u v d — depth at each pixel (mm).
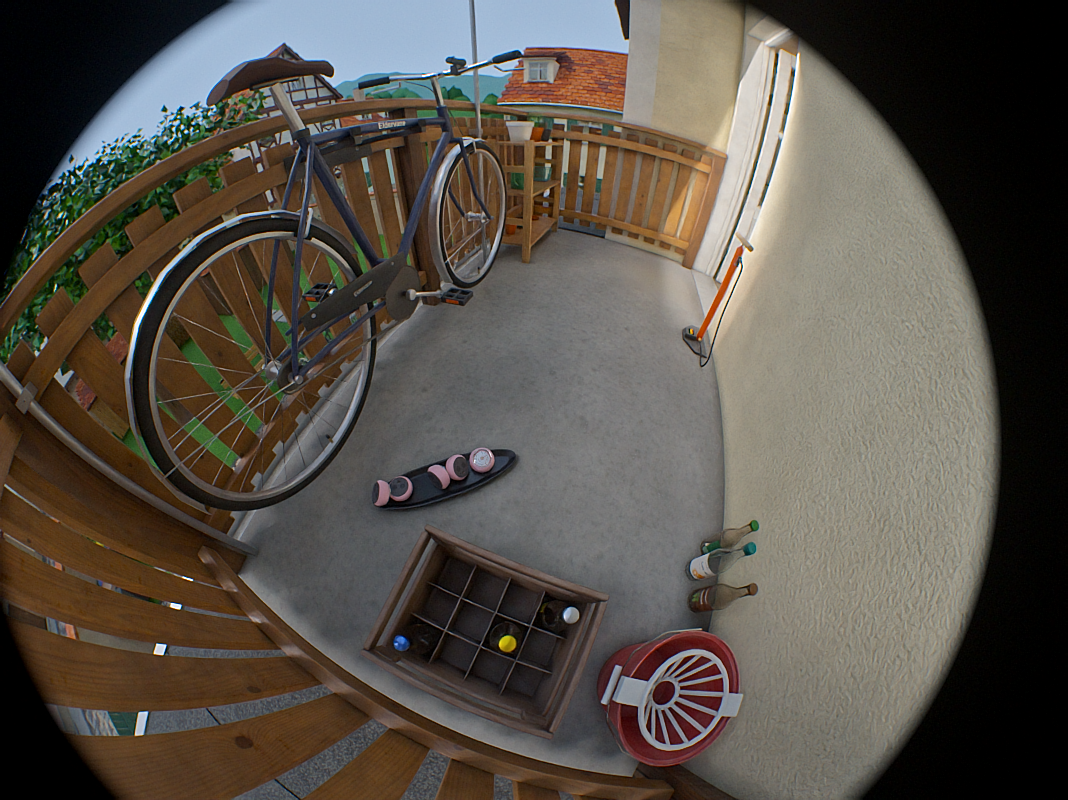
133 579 238
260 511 845
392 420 1025
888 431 206
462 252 1460
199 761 84
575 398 1050
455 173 1114
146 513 398
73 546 133
